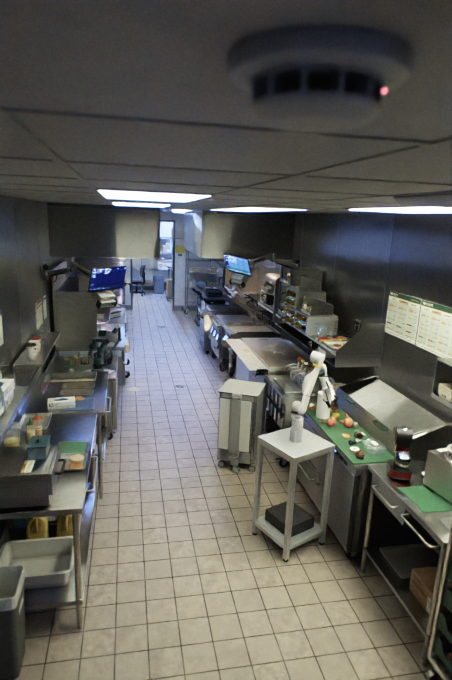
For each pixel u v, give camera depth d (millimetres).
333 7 280
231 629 3246
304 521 4025
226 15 298
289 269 6202
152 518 4399
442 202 1705
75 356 6324
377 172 1145
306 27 308
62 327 6387
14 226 4394
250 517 4472
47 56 390
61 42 357
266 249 7260
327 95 332
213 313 9553
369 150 813
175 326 12137
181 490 4867
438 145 716
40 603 3092
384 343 4758
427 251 4058
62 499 3025
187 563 3846
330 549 4079
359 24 303
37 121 674
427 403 4084
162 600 3466
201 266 14006
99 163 1187
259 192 2162
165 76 433
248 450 5104
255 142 779
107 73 431
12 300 4289
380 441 3984
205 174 1384
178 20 308
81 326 6430
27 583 3177
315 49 311
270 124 382
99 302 5290
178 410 6874
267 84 367
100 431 4484
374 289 4938
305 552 4030
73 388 4968
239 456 5262
